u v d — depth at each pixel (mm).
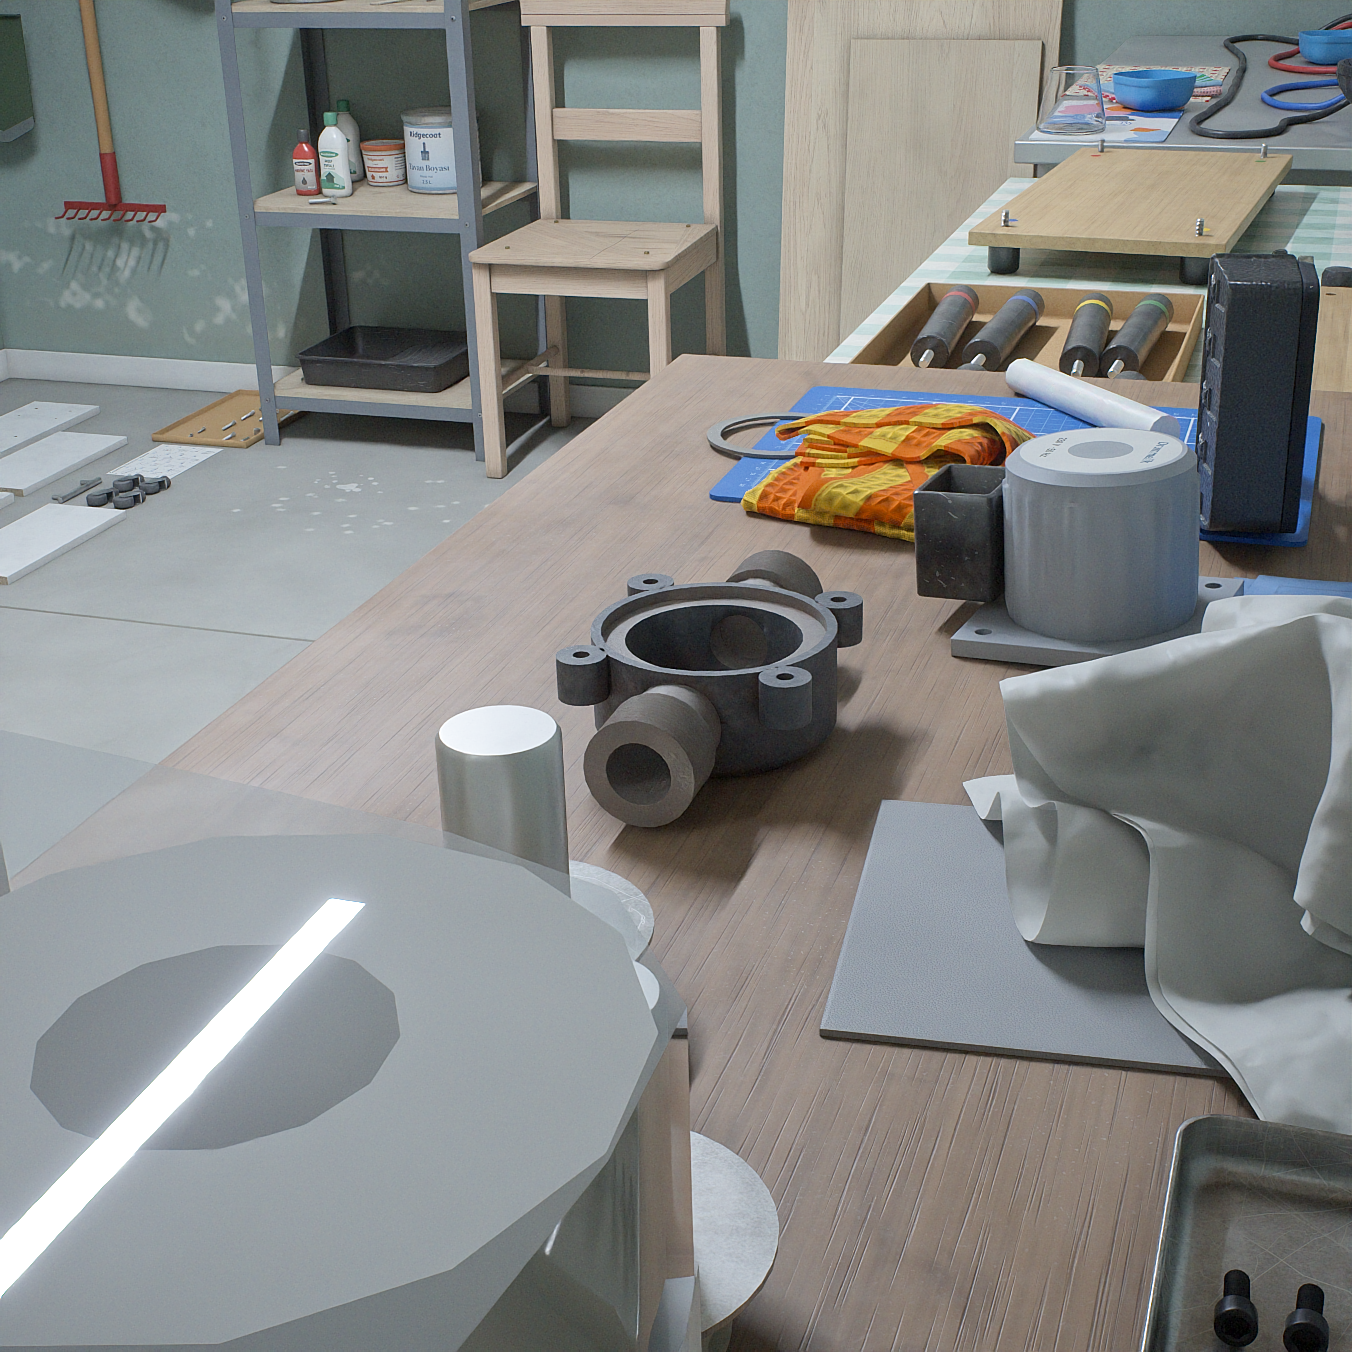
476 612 886
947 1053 561
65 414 4341
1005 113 3655
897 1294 471
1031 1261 480
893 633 850
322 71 4148
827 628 740
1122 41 3622
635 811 683
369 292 4323
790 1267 480
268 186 4301
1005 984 589
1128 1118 531
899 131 3726
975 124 3678
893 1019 573
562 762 555
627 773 695
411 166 3993
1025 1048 558
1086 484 782
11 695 2964
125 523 3691
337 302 4352
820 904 640
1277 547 935
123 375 4604
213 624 3208
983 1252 483
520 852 550
